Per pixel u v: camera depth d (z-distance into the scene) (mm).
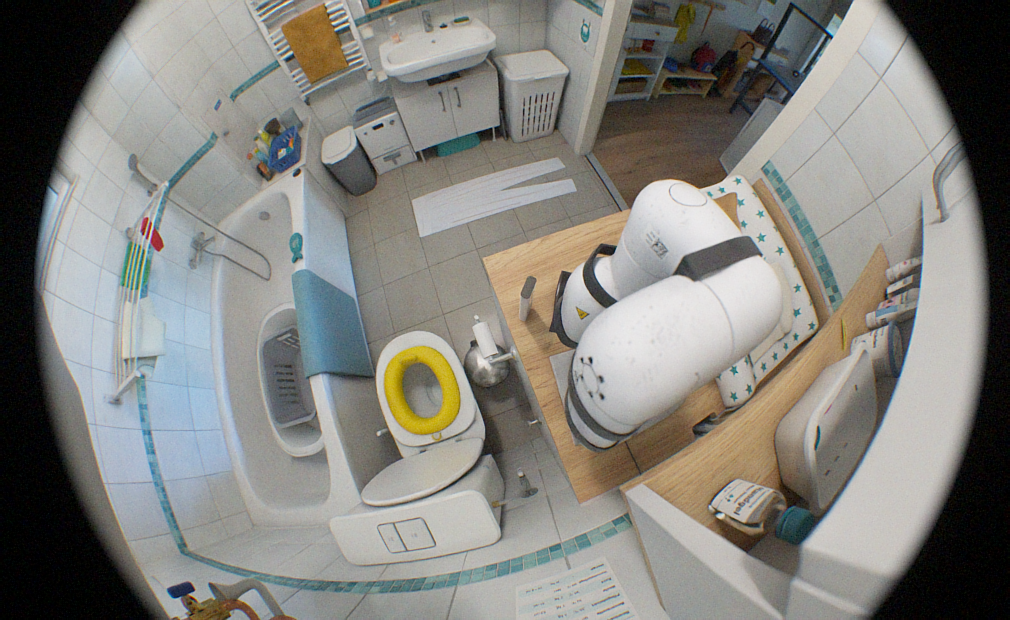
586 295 314
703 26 1495
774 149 566
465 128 1671
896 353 138
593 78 1266
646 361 145
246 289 1261
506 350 1518
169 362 631
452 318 1566
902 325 213
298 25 714
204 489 556
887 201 243
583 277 312
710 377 153
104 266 288
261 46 724
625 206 1752
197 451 621
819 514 118
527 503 647
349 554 445
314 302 1017
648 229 214
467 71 1334
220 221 1134
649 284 257
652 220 208
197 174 795
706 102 2160
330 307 1144
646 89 2015
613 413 169
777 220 647
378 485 654
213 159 806
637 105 2067
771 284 152
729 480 201
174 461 468
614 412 167
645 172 1842
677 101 2123
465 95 1425
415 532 471
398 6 943
